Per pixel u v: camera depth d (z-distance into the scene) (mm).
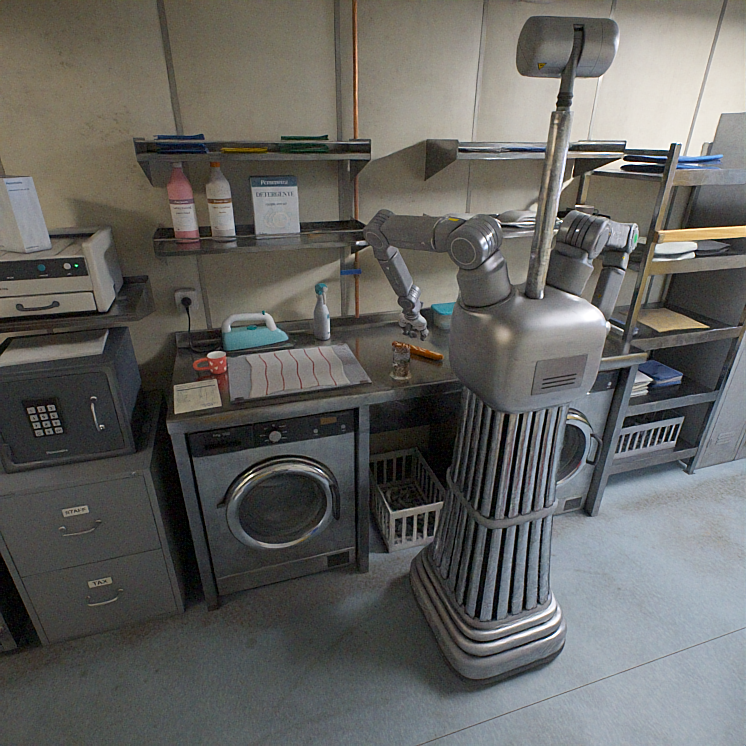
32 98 1589
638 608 1960
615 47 1075
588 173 2256
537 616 1678
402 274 1607
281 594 2010
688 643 1825
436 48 1886
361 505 1936
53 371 1490
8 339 1692
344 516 2001
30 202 1478
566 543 2273
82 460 1639
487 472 1455
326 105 1856
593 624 1894
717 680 1700
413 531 2200
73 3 1522
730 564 2165
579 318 1248
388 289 2258
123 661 1750
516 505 1494
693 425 2750
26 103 1590
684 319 2510
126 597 1813
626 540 2292
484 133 2083
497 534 1519
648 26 2099
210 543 1854
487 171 2159
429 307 2354
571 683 1688
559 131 1136
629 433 2819
